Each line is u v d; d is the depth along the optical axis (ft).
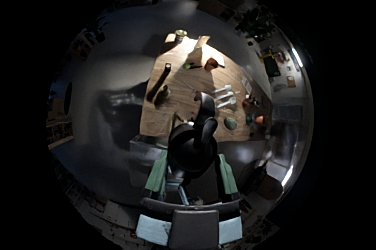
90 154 2.485
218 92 1.952
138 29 2.286
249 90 2.412
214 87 1.897
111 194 3.026
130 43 2.519
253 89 2.529
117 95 3.035
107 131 3.034
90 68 1.703
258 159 9.252
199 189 5.618
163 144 4.173
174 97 1.636
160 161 0.327
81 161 1.927
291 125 8.483
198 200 2.890
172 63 1.500
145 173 1.687
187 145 0.334
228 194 0.192
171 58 1.469
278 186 3.842
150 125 1.558
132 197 3.775
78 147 1.888
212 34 4.061
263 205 3.655
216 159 0.406
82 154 2.076
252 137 2.844
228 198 0.188
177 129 0.474
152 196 0.187
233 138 2.358
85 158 2.210
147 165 1.686
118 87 2.978
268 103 3.320
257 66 6.577
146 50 3.053
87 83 1.911
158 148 1.751
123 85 3.067
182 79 1.629
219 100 1.990
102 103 2.729
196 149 0.318
